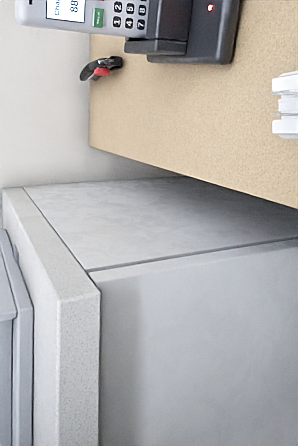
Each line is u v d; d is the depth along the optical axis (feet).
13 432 1.156
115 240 1.203
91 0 1.038
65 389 0.844
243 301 1.126
